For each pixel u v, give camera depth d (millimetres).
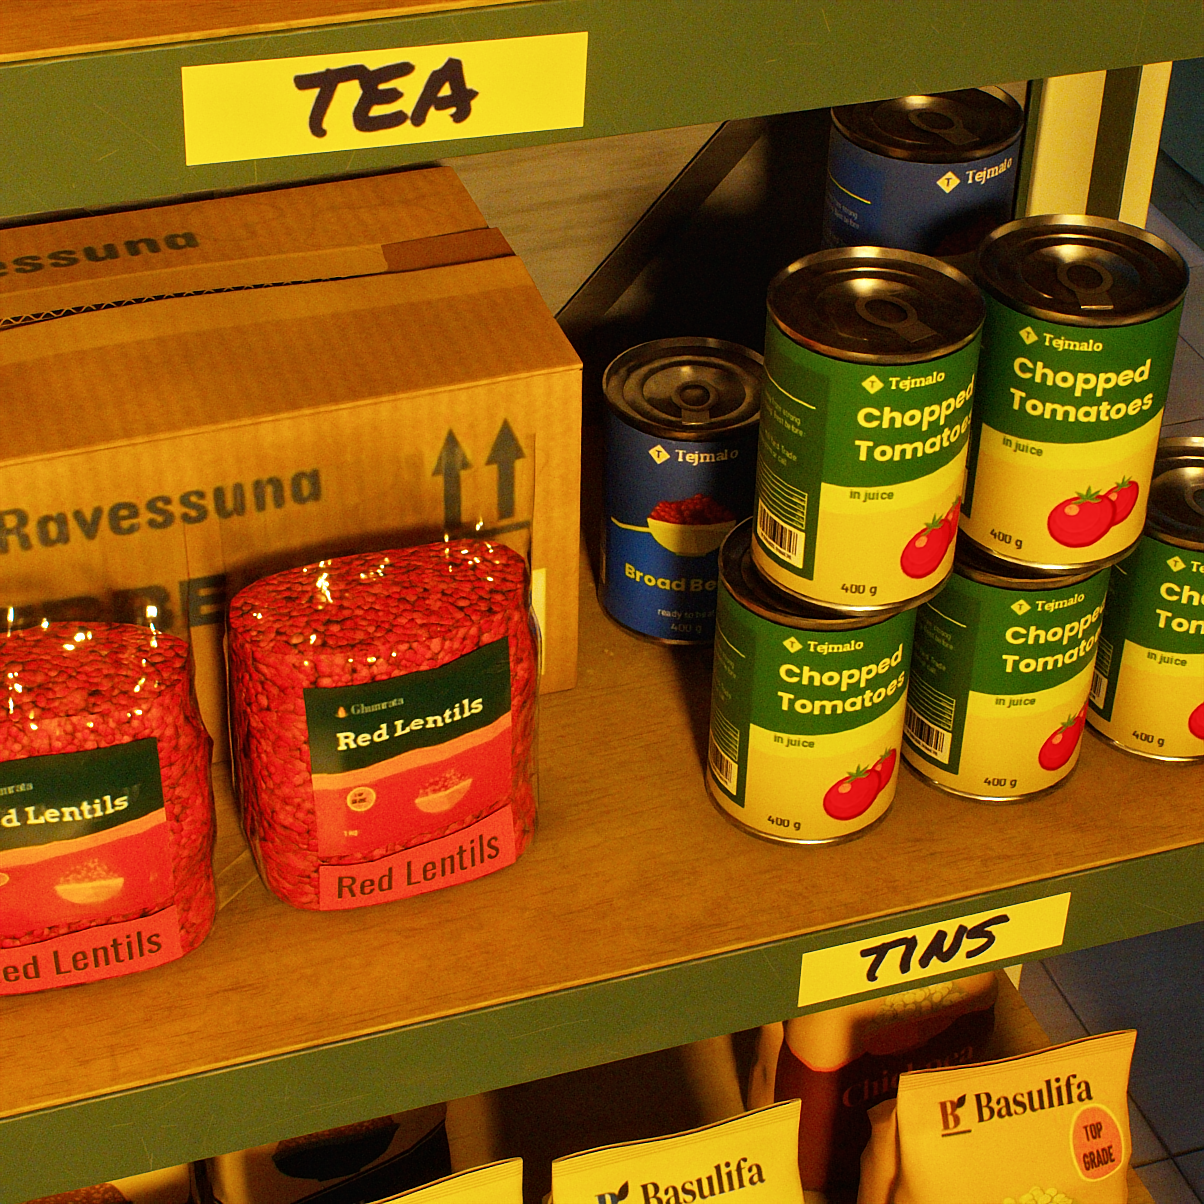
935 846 963
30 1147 858
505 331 956
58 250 999
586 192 1135
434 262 998
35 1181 868
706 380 1032
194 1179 1243
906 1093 1143
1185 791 992
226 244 1003
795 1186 1136
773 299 867
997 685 948
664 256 1169
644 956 912
